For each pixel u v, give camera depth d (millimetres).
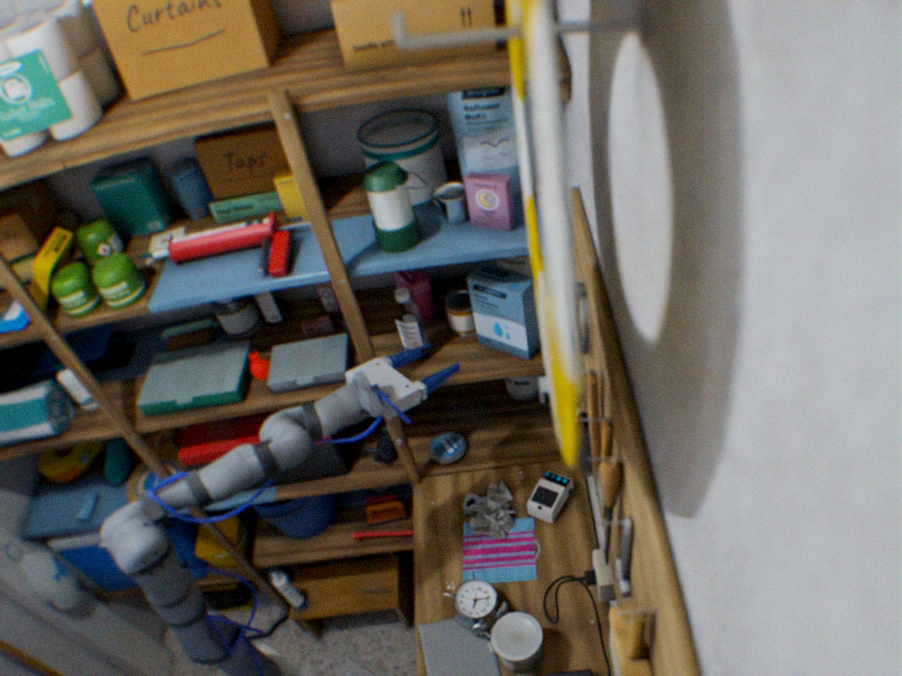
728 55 326
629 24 486
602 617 1575
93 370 1502
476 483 1776
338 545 2070
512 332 1477
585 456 1117
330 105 925
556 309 434
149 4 837
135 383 1490
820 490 308
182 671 2313
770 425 362
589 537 1693
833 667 317
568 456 558
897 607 248
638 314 709
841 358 267
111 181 1163
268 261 1213
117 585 1988
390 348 1550
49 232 1207
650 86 502
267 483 1113
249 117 906
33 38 749
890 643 256
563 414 526
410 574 2573
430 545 1670
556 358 484
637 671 862
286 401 1456
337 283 1193
